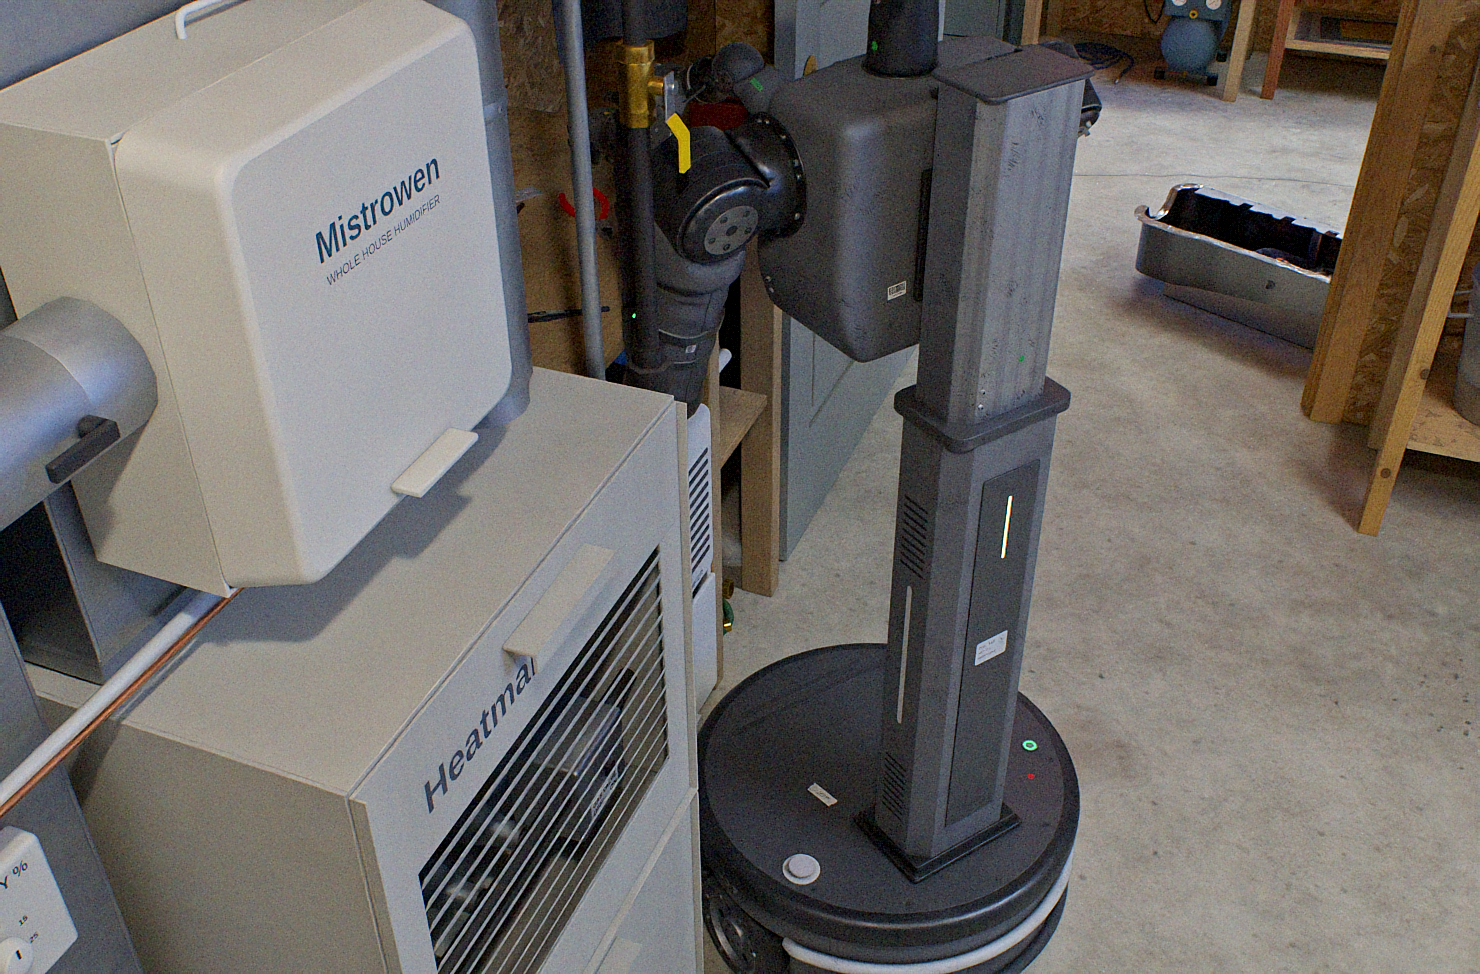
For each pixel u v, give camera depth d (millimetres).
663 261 1469
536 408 1355
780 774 2008
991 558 1608
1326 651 2588
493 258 1090
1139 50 5089
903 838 1860
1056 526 2890
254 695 1049
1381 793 2319
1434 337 2597
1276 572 2768
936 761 1764
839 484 3012
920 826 1834
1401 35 2753
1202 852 2226
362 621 1114
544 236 2007
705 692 2404
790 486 2704
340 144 888
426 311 1019
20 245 866
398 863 1054
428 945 1128
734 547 2845
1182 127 4527
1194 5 4628
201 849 1084
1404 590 2722
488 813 1410
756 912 1909
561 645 1242
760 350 2424
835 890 1847
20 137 817
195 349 864
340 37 935
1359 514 2897
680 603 1503
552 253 1965
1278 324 3458
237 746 1009
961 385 1481
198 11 970
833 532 2881
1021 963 1946
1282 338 3468
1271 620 2657
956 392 1487
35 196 838
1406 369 2649
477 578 1154
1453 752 2389
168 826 1084
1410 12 2694
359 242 928
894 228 1453
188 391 883
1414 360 2633
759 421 2506
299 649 1089
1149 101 4704
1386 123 2814
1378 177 2860
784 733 2071
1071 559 2805
